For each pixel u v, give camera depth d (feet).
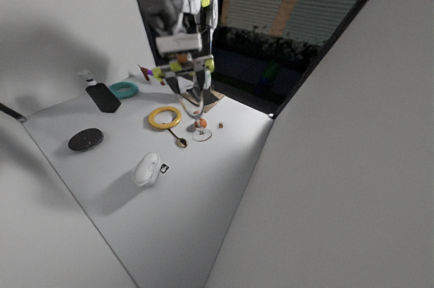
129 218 1.009
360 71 0.487
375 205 0.218
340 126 0.419
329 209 0.293
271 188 0.663
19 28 1.299
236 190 1.220
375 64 0.426
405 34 0.373
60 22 1.491
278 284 0.310
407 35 0.363
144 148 1.448
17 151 1.030
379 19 0.575
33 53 1.441
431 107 0.220
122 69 2.310
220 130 1.735
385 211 0.202
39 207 0.744
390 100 0.300
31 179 0.884
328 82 0.733
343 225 0.247
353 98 0.436
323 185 0.349
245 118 1.948
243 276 0.464
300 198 0.408
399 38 0.387
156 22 0.694
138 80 2.447
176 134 1.625
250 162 1.438
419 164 0.195
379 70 0.392
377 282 0.170
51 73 1.626
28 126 1.522
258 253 0.456
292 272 0.293
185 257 0.888
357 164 0.290
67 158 1.296
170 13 0.720
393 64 0.353
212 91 2.302
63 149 1.359
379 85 0.358
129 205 1.067
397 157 0.226
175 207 1.085
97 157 1.330
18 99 1.511
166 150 1.454
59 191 0.997
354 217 0.237
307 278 0.255
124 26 2.021
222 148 1.537
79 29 1.641
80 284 0.567
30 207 0.702
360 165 0.282
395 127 0.257
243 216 0.835
